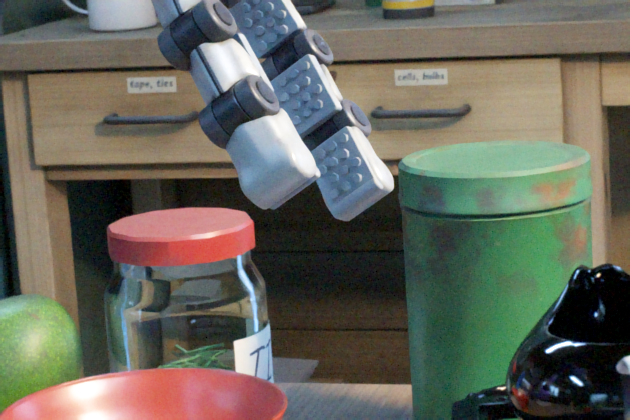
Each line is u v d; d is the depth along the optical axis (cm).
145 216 93.5
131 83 218.4
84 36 219.9
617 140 247.9
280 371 257.6
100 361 265.6
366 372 272.5
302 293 272.6
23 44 219.3
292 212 270.4
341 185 53.7
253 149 49.7
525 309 82.0
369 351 271.7
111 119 216.1
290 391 100.6
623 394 64.4
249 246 90.8
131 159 220.4
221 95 50.4
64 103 221.0
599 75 206.3
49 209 226.9
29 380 89.3
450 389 83.6
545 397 65.6
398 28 207.8
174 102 217.6
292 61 55.4
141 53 215.8
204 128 50.2
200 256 88.5
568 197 82.0
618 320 71.8
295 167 49.3
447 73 208.8
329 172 54.0
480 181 80.9
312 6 228.3
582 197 82.8
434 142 210.8
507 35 204.8
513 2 228.8
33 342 89.7
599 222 209.5
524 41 204.5
